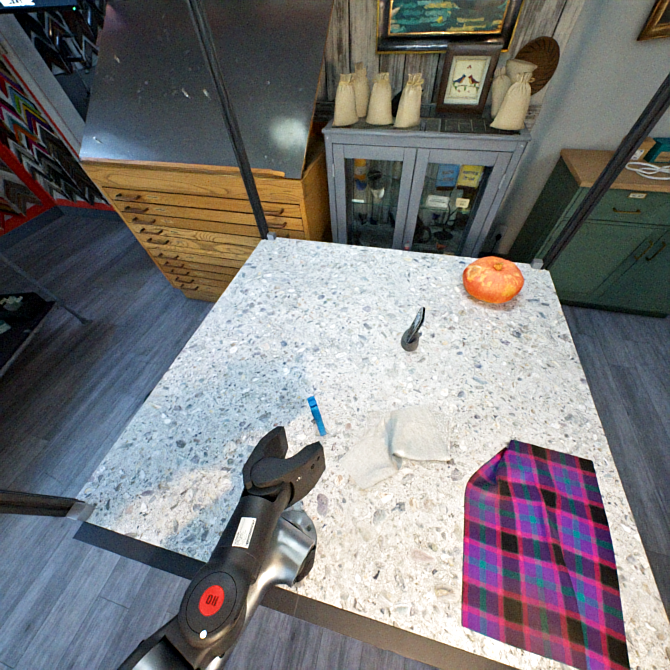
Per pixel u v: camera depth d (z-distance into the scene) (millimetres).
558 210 1508
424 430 635
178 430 659
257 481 388
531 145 1606
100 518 553
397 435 604
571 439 613
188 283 1874
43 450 1467
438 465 590
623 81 1329
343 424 653
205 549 516
